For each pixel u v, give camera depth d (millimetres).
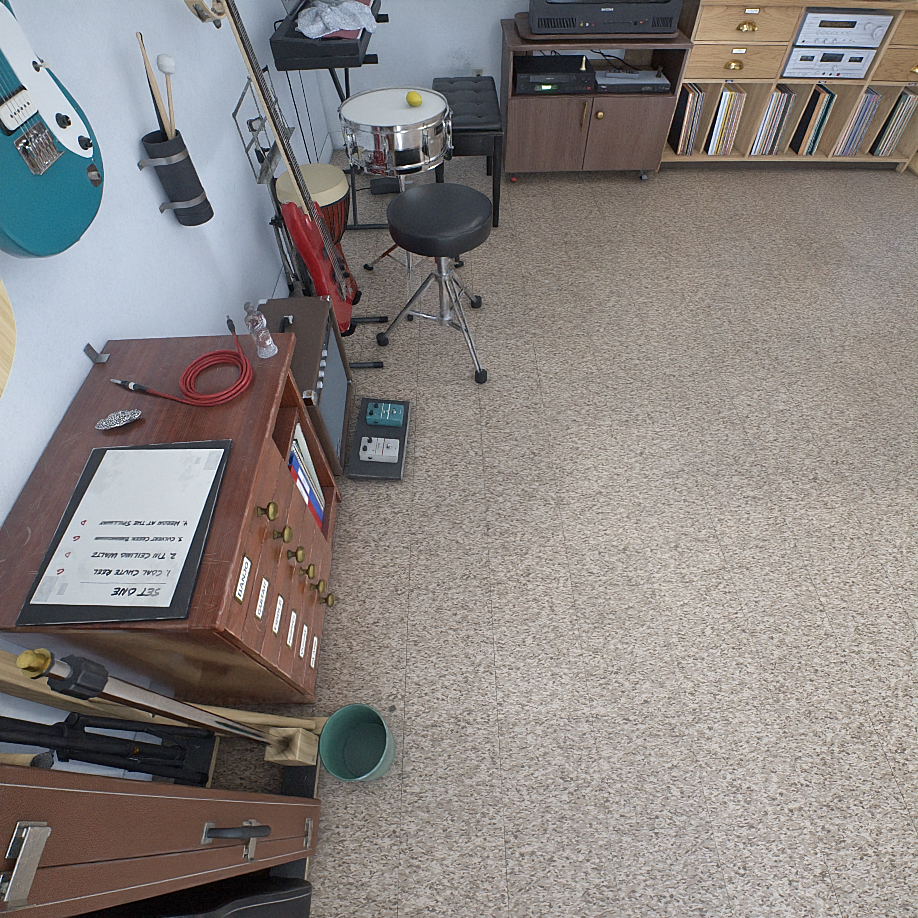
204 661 886
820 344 1962
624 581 1403
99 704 882
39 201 754
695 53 2362
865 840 1038
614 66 2667
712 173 2821
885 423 1719
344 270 1869
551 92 2407
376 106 1675
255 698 1167
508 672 1268
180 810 532
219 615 702
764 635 1305
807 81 2453
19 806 335
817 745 1150
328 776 1139
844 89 2599
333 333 1651
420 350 1979
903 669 1242
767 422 1731
